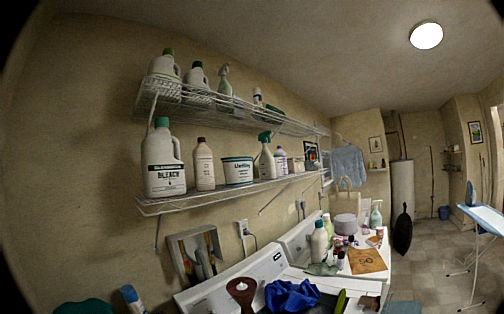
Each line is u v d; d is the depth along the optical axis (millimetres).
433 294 636
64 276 167
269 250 843
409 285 969
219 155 885
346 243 959
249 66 1184
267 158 833
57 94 235
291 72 1327
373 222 1118
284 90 1596
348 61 1123
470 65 537
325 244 847
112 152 455
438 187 2134
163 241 571
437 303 498
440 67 841
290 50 1011
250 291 399
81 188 337
